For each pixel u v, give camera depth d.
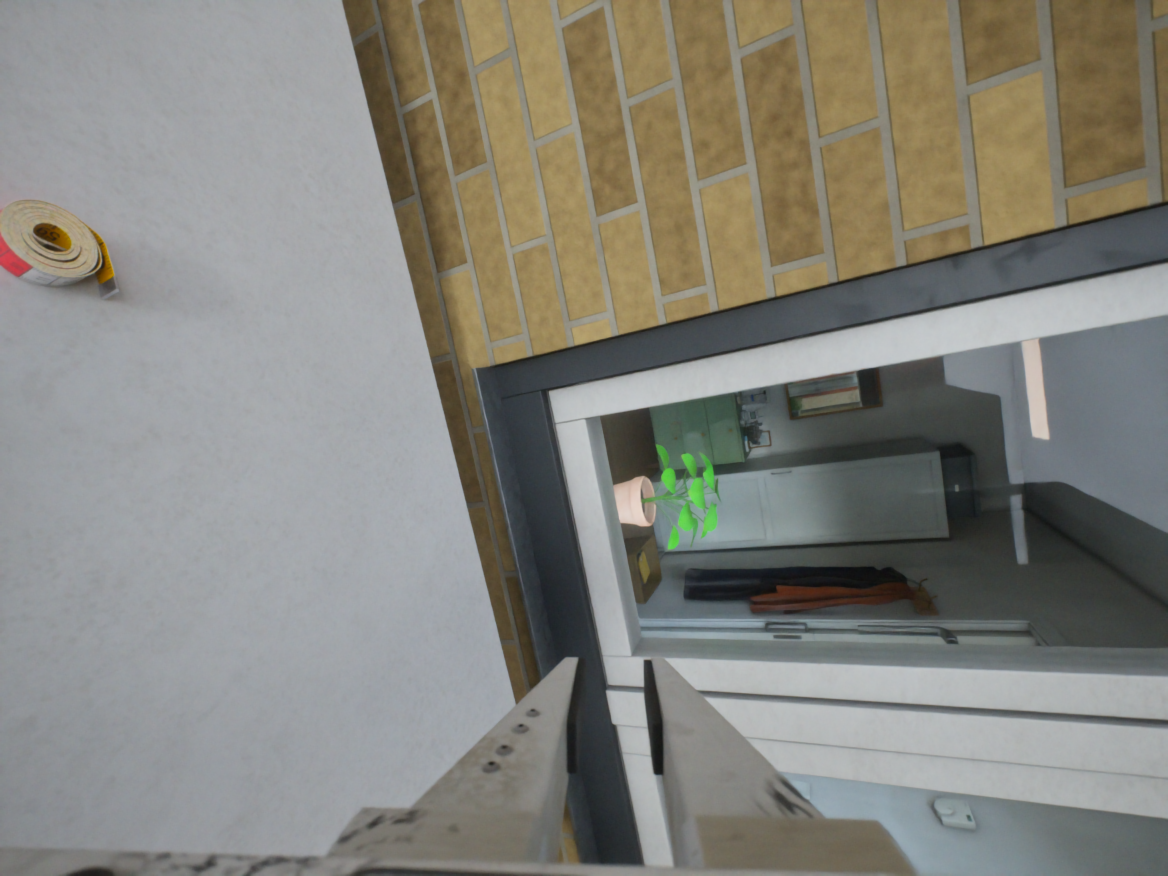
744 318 0.623
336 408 0.511
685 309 0.634
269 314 0.459
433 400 0.646
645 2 0.588
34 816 0.290
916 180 0.521
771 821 0.060
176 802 0.351
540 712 0.097
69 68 0.350
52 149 0.336
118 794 0.324
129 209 0.371
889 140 0.524
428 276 0.772
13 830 0.282
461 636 0.635
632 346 0.684
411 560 0.576
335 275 0.532
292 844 0.417
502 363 0.752
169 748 0.351
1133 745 0.558
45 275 0.311
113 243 0.360
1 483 0.295
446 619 0.615
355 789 0.475
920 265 0.545
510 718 0.095
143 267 0.375
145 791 0.336
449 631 0.617
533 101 0.660
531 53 0.650
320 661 0.460
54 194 0.334
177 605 0.366
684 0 0.573
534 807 0.068
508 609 0.830
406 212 0.767
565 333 0.702
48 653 0.304
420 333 0.640
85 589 0.322
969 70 0.490
